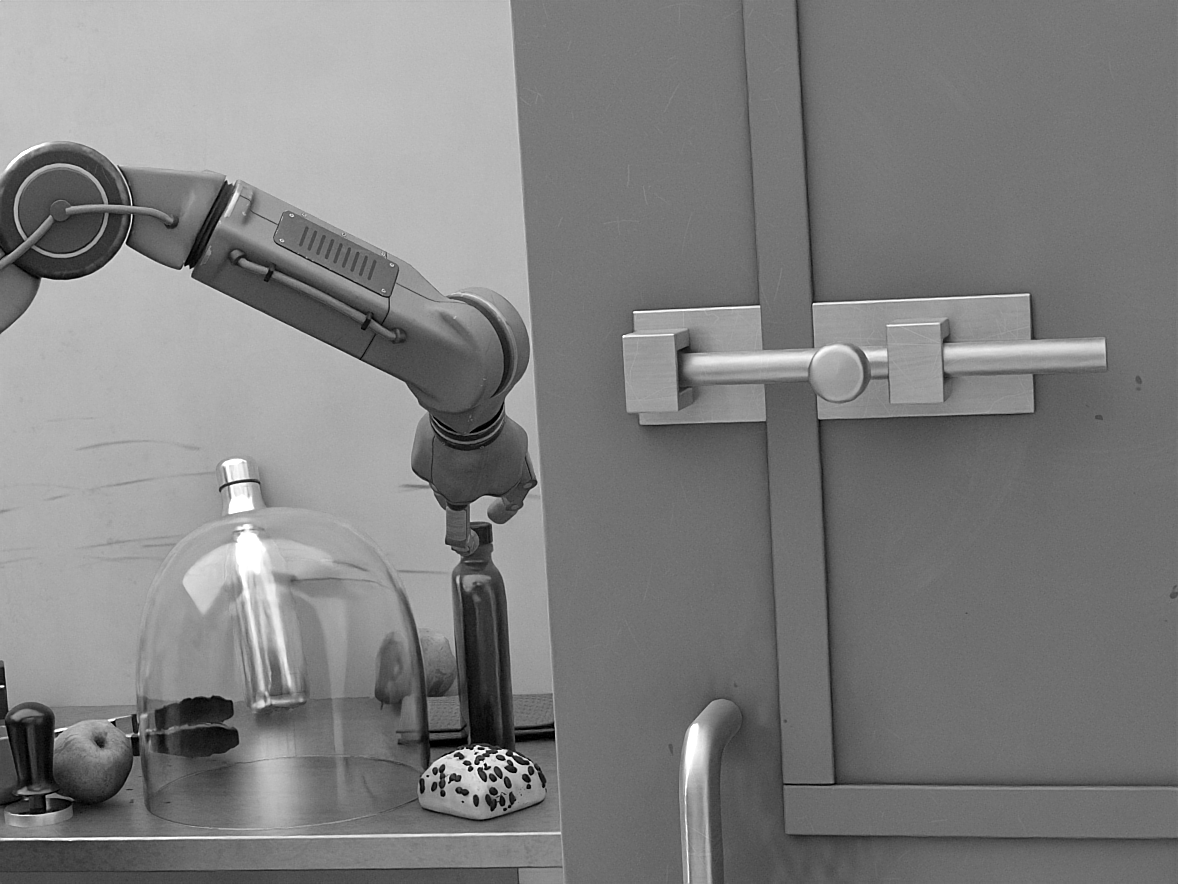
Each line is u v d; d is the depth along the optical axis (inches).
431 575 95.58
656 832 40.77
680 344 38.71
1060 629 38.16
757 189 38.67
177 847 77.06
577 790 41.12
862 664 39.27
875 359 37.56
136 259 96.24
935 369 37.08
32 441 97.99
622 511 40.24
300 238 69.63
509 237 93.36
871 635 39.16
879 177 38.18
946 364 37.21
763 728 39.94
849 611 39.23
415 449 75.79
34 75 96.09
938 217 37.96
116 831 78.19
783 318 38.81
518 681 95.45
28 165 67.52
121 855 77.46
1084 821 38.25
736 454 39.50
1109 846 38.33
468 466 74.50
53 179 67.53
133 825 78.82
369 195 94.17
